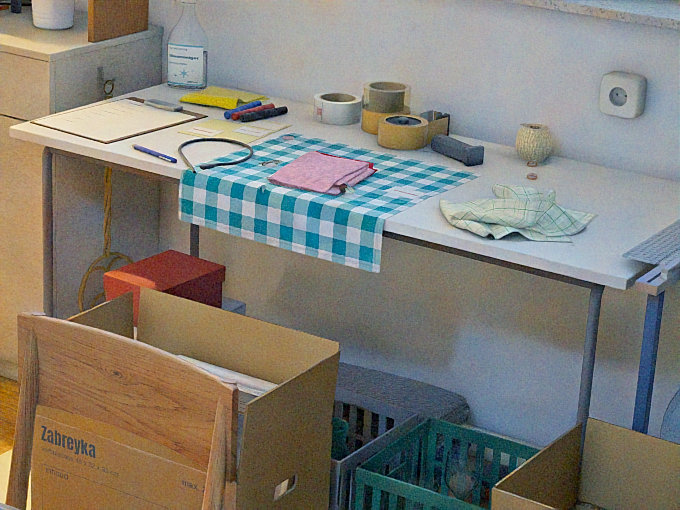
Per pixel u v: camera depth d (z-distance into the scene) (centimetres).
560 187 334.6
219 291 375.1
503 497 268.4
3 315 407.3
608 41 346.9
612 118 350.8
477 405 387.7
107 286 365.8
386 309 394.7
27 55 380.7
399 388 379.8
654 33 341.0
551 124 358.9
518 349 377.8
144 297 345.5
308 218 318.8
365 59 380.1
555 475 290.2
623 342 362.9
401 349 395.3
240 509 304.0
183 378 232.1
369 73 380.5
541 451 283.7
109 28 392.4
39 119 361.9
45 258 364.9
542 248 299.3
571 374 372.0
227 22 398.4
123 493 316.8
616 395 367.2
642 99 344.2
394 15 373.1
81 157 353.0
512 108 363.0
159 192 423.1
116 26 394.4
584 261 293.9
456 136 366.3
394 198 322.3
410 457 360.1
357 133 364.7
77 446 319.8
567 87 354.6
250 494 305.9
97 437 316.3
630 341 361.9
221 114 374.0
